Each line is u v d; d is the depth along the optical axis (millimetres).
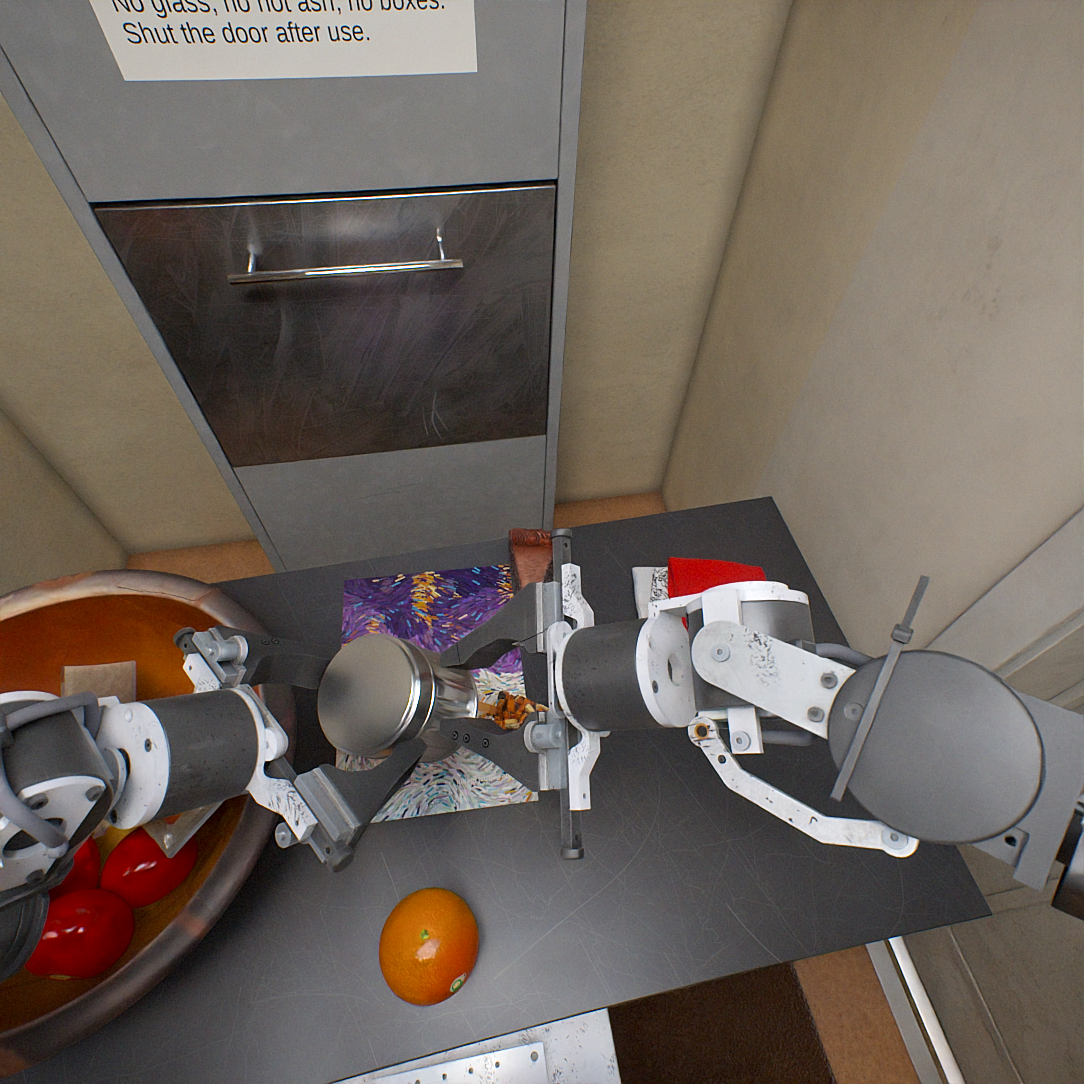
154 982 488
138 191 670
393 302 806
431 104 649
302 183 687
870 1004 1246
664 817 709
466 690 477
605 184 1172
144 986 485
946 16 737
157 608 683
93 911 548
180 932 500
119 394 1354
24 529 1356
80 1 556
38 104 605
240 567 1734
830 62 935
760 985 1250
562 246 788
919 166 794
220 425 913
